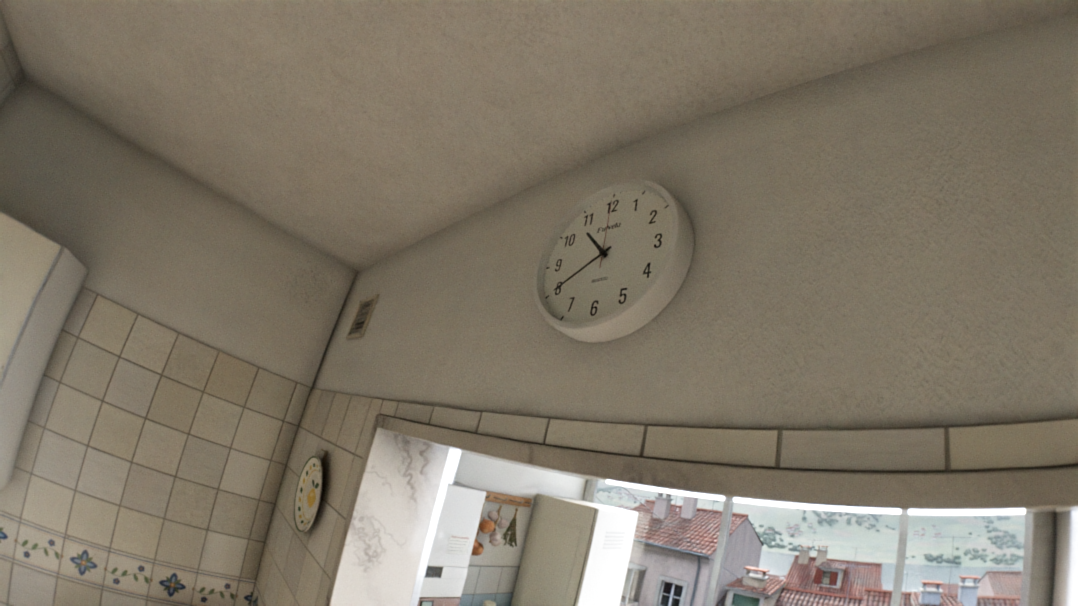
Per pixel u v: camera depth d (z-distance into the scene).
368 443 0.867
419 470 0.927
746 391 0.390
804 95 0.478
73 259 0.706
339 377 1.219
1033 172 0.235
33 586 0.563
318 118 0.784
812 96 0.467
